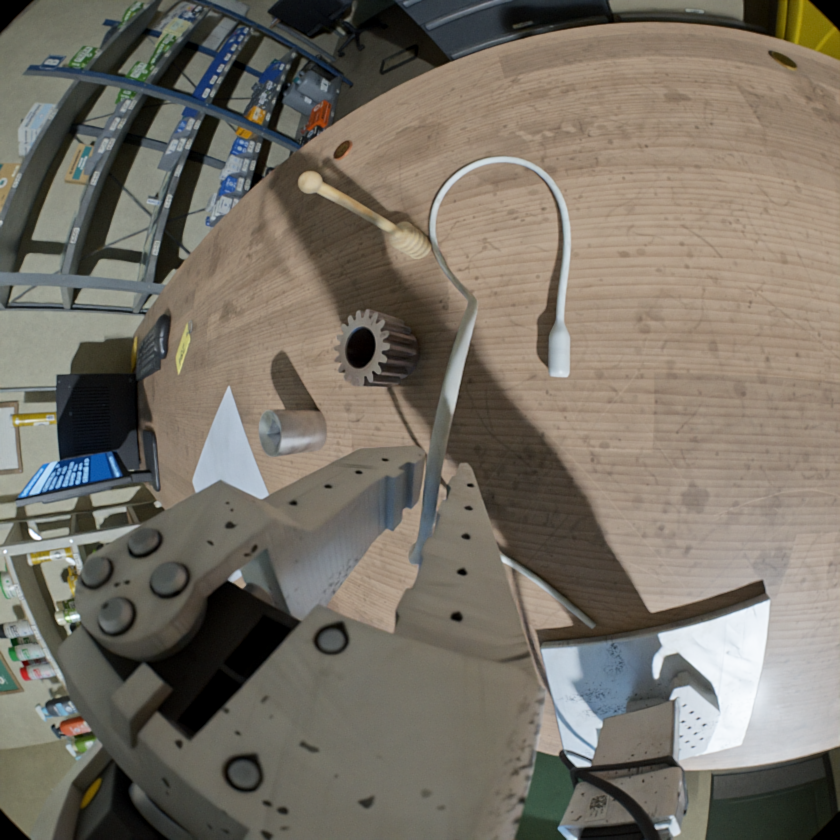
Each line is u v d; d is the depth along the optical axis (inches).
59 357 31.52
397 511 3.44
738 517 4.59
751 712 3.02
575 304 6.55
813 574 3.08
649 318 5.64
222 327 16.43
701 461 5.16
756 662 3.44
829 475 3.10
